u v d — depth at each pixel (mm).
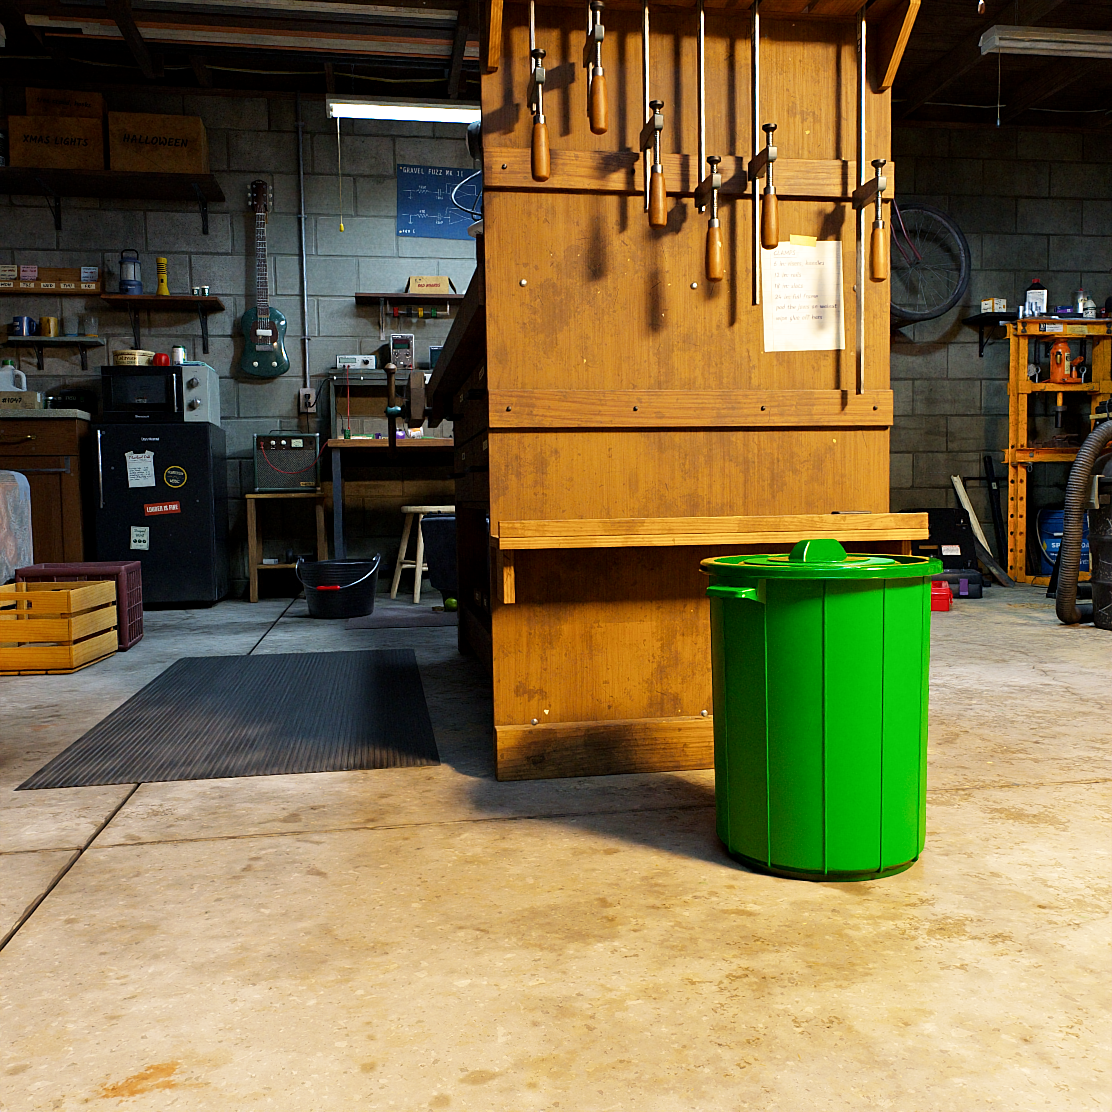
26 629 3036
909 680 1327
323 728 2255
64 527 4746
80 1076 908
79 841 1538
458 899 1289
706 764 1877
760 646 1332
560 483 1844
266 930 1207
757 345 1890
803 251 1894
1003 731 2142
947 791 1728
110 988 1071
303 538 5488
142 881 1370
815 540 1412
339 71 5465
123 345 5288
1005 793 1705
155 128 4930
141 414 4887
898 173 5912
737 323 1882
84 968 1118
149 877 1385
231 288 5358
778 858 1339
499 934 1184
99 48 4242
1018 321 5449
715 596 1373
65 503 4741
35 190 5097
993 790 1723
